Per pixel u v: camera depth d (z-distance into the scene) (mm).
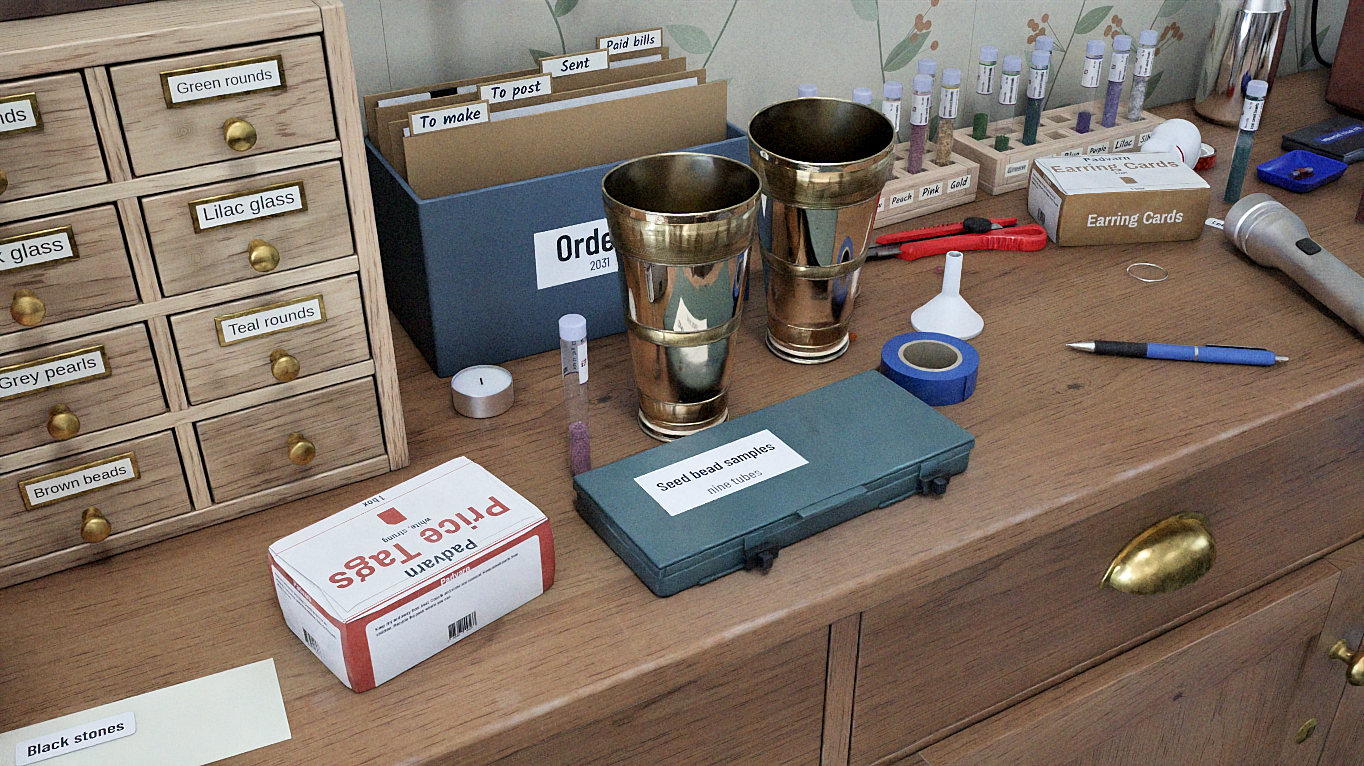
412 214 799
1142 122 1148
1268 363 848
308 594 601
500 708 597
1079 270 974
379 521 645
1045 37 1107
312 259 673
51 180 592
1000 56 1153
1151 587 839
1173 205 998
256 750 576
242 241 650
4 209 587
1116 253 998
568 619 648
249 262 643
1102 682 879
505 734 592
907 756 828
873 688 774
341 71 634
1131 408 810
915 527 709
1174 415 803
